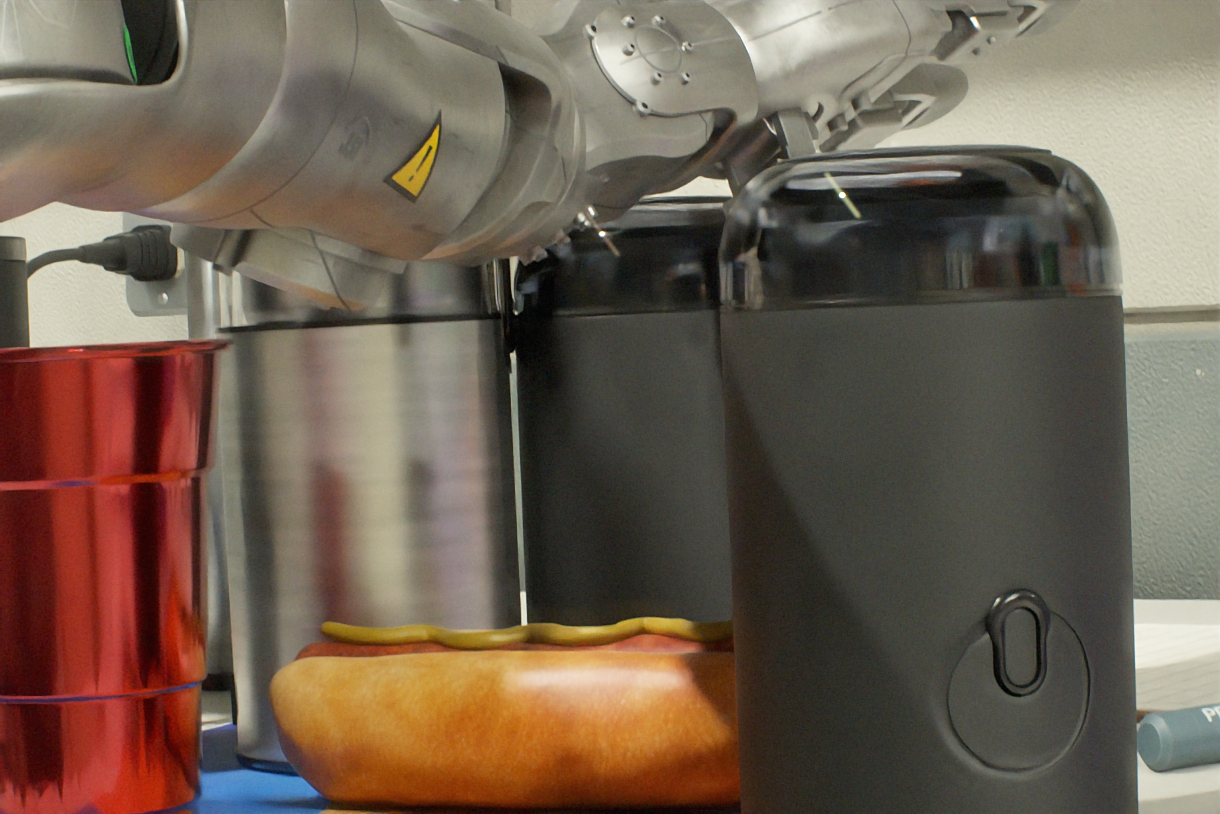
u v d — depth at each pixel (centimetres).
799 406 64.3
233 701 88.8
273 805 80.8
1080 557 64.1
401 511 85.1
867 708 63.7
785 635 65.0
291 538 85.6
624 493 86.9
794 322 64.2
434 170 61.0
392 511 85.0
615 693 75.2
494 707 76.2
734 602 67.4
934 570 63.2
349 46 55.6
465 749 76.3
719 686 74.3
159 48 51.3
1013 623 63.3
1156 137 126.9
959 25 90.3
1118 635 65.3
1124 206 128.0
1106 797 64.8
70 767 72.3
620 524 87.0
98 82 46.5
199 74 49.8
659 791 75.1
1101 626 64.7
